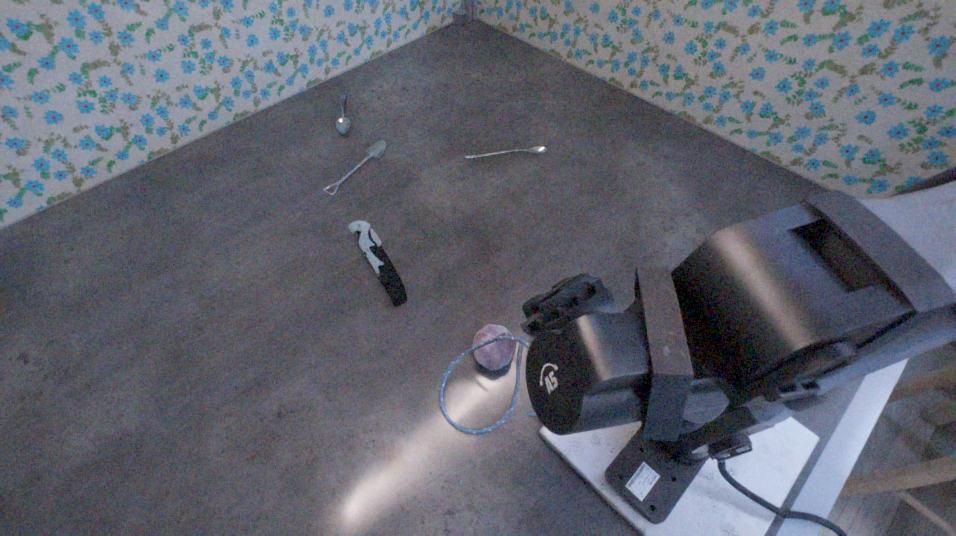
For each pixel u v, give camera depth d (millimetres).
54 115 673
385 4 946
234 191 757
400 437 514
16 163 676
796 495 474
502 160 797
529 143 824
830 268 206
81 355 579
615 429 504
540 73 963
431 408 533
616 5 832
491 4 1052
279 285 642
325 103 906
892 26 579
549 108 888
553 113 878
